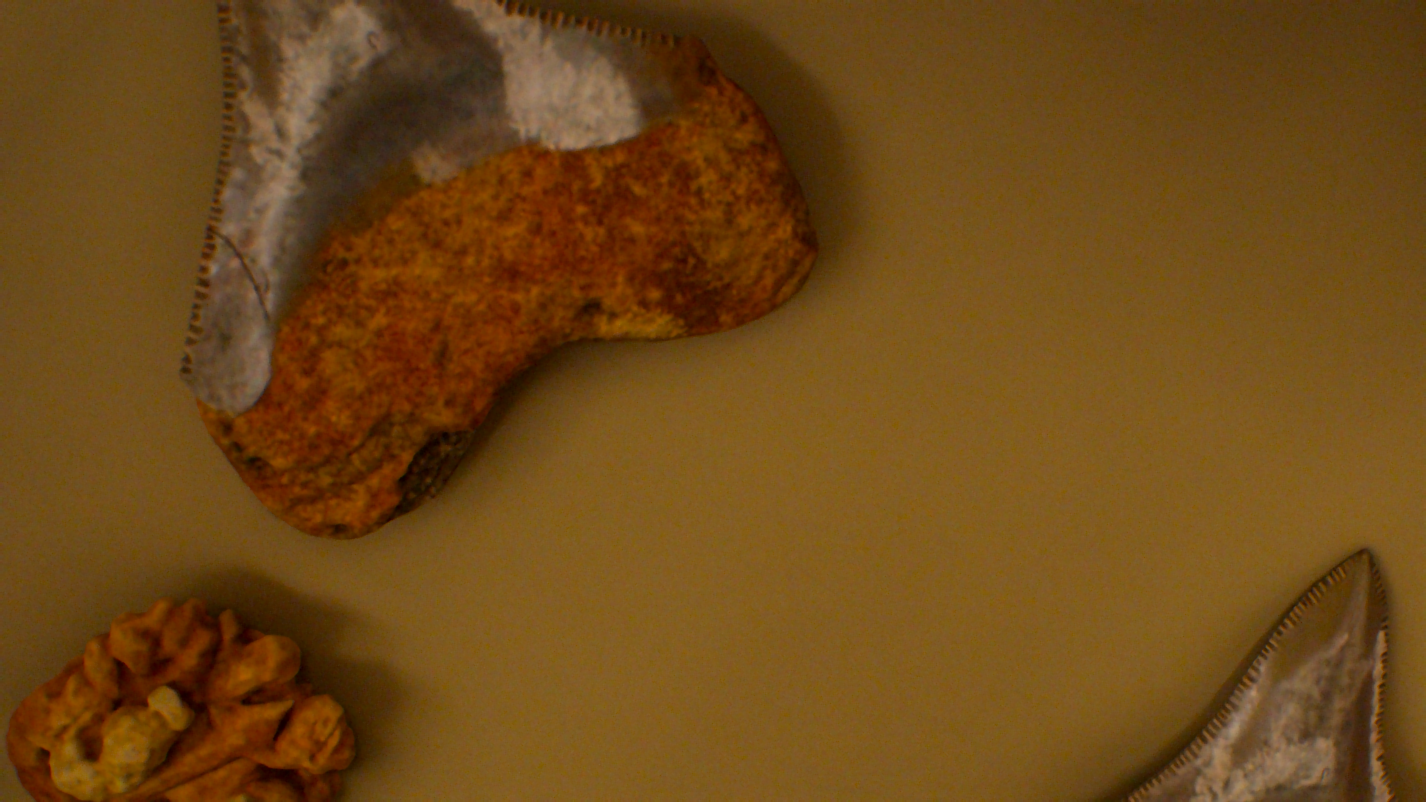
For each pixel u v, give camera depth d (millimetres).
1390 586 219
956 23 180
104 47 165
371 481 178
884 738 216
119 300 177
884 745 216
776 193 171
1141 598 214
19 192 170
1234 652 219
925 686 214
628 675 206
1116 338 198
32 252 173
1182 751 217
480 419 177
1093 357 199
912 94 182
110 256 175
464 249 167
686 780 214
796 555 203
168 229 175
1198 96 187
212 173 173
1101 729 221
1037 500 205
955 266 191
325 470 176
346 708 202
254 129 163
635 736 210
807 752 215
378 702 202
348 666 200
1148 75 185
